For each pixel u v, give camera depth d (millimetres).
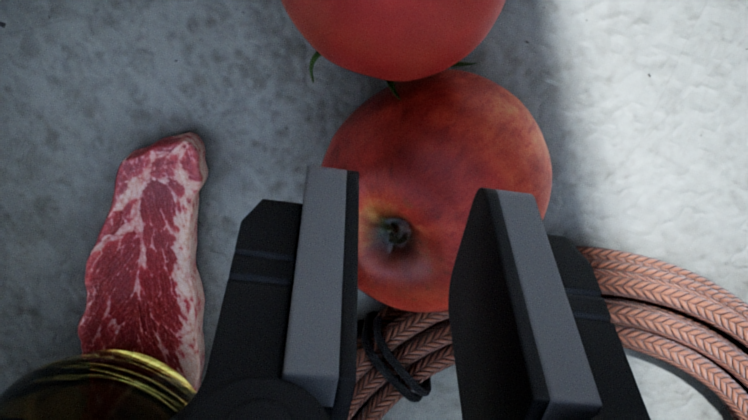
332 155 196
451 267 186
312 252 80
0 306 270
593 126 236
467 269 100
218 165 245
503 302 81
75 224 256
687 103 232
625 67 228
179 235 244
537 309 79
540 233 90
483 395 85
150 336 262
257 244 85
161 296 254
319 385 67
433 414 284
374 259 195
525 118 196
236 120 239
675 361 243
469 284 98
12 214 255
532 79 230
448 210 179
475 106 187
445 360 247
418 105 187
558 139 238
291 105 236
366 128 189
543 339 75
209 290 265
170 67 232
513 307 78
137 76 234
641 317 238
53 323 272
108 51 231
